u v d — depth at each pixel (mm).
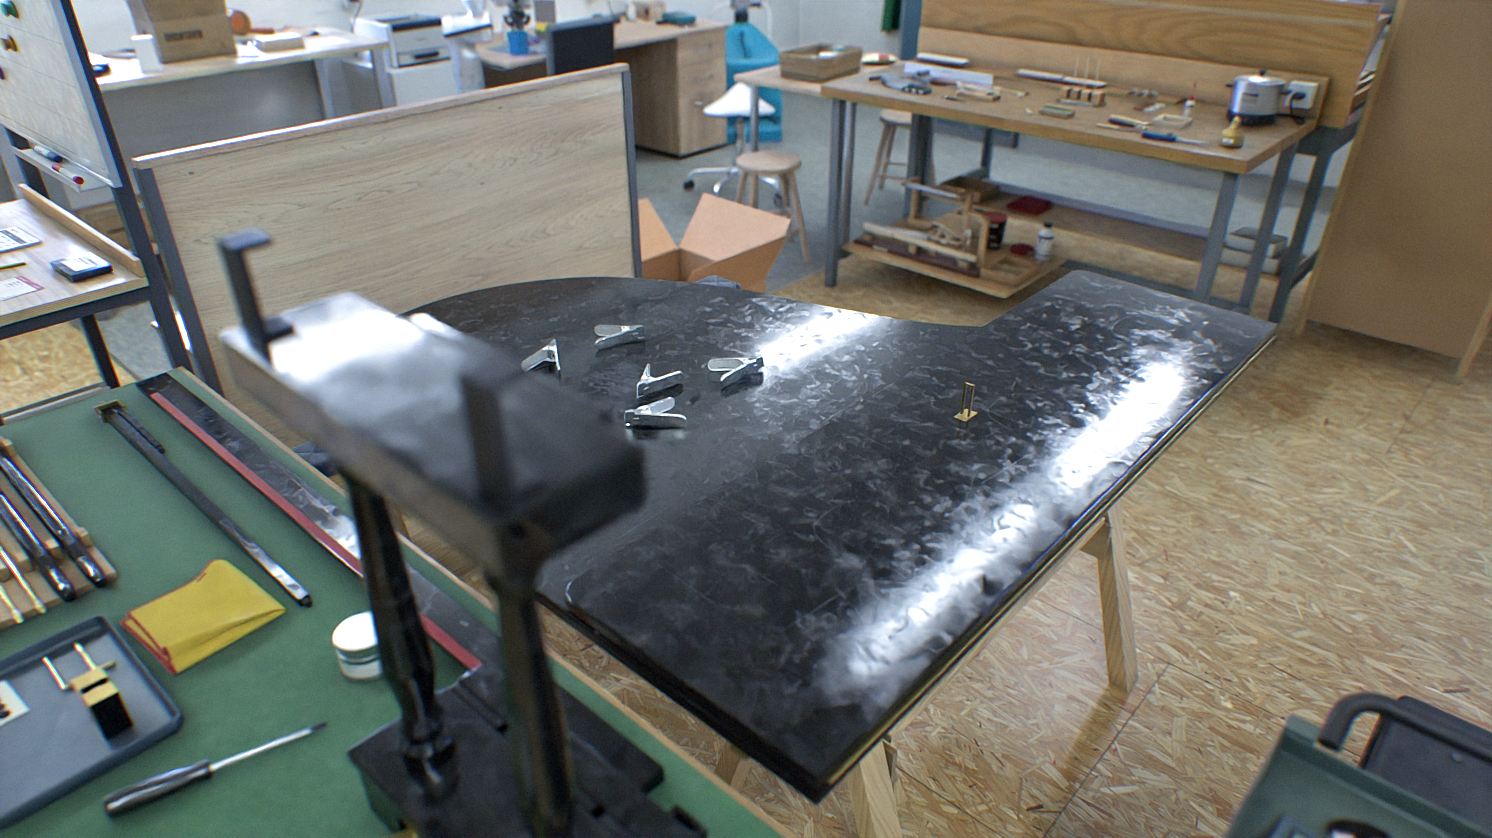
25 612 1271
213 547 1404
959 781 1983
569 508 576
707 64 5774
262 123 4764
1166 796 1949
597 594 1281
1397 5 3120
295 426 706
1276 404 3307
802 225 4355
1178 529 2707
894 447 1592
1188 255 3802
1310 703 2158
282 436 2450
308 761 1075
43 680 1177
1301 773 957
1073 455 1574
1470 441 3097
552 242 2879
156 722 1120
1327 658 2277
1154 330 1973
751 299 2183
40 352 3694
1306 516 2756
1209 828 1885
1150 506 2802
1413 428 3167
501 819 903
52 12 1637
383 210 2443
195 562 1375
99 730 1103
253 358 716
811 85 4270
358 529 811
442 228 2587
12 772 1060
